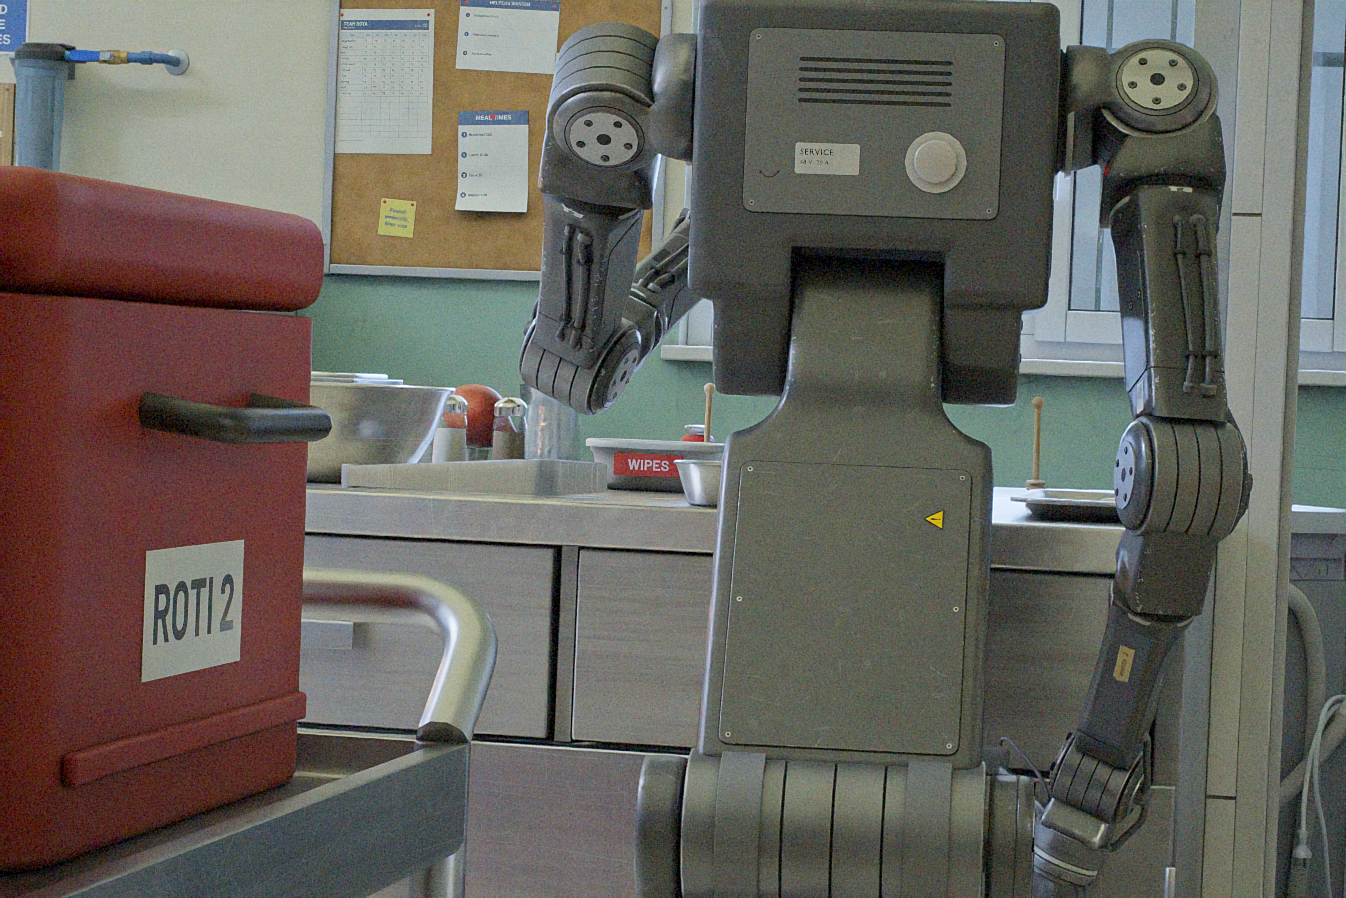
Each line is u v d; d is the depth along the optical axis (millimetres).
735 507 2466
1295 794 4173
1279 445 3317
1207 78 2555
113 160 6810
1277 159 3314
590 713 2920
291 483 1393
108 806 1203
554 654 3004
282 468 1380
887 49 2507
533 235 6608
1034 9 2497
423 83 6651
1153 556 2452
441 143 6646
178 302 1296
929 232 2508
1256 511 3323
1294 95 3309
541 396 6302
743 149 2521
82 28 6820
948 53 2502
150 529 1232
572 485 3014
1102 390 6386
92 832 1189
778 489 2469
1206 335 2469
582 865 2921
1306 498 6307
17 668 1137
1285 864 4236
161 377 1237
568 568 2940
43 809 1147
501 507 2921
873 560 2435
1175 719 2828
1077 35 6441
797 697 2388
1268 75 3315
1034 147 2498
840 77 2511
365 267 6675
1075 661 2828
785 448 2486
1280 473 3343
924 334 2512
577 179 2654
